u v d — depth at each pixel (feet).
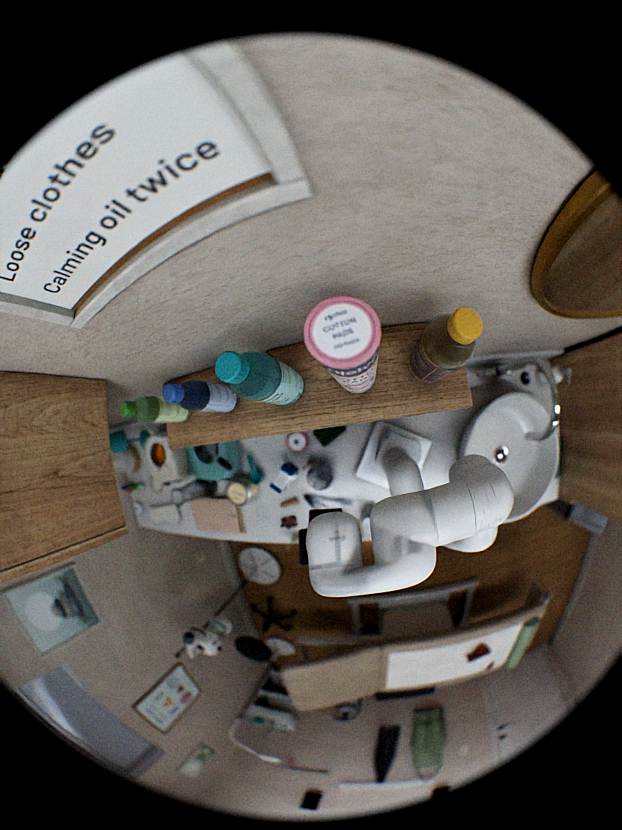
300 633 6.141
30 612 1.099
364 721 3.707
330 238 0.514
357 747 2.548
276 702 4.866
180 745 1.519
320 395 1.313
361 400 1.254
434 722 2.629
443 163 0.217
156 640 3.115
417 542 0.799
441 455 2.389
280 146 0.194
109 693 1.395
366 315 0.576
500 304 0.858
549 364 1.886
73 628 1.664
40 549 0.600
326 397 1.305
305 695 3.030
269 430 1.401
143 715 1.559
